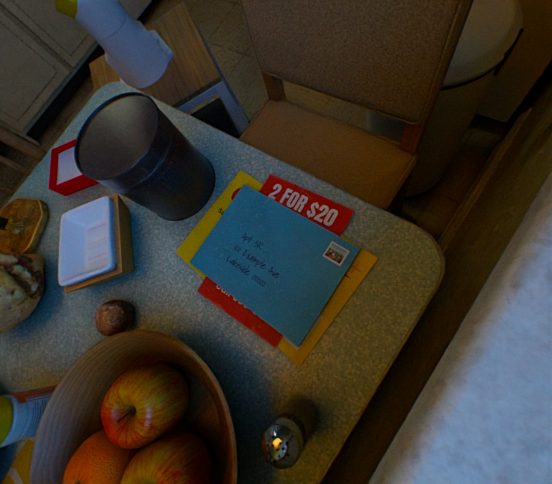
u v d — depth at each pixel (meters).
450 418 0.105
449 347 0.126
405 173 0.628
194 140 0.451
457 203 1.030
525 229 0.123
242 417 0.314
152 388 0.271
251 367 0.327
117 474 0.262
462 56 0.546
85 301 0.418
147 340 0.302
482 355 0.108
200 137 0.449
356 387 0.293
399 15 0.403
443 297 0.470
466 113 0.669
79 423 0.316
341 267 0.324
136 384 0.269
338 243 0.333
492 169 0.846
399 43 0.435
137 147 0.301
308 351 0.313
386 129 0.760
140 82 0.810
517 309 0.108
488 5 0.555
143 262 0.410
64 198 0.494
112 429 0.264
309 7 0.480
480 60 0.541
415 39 0.417
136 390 0.266
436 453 0.103
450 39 0.397
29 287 0.402
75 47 1.677
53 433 0.299
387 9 0.407
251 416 0.312
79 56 1.713
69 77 1.741
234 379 0.328
